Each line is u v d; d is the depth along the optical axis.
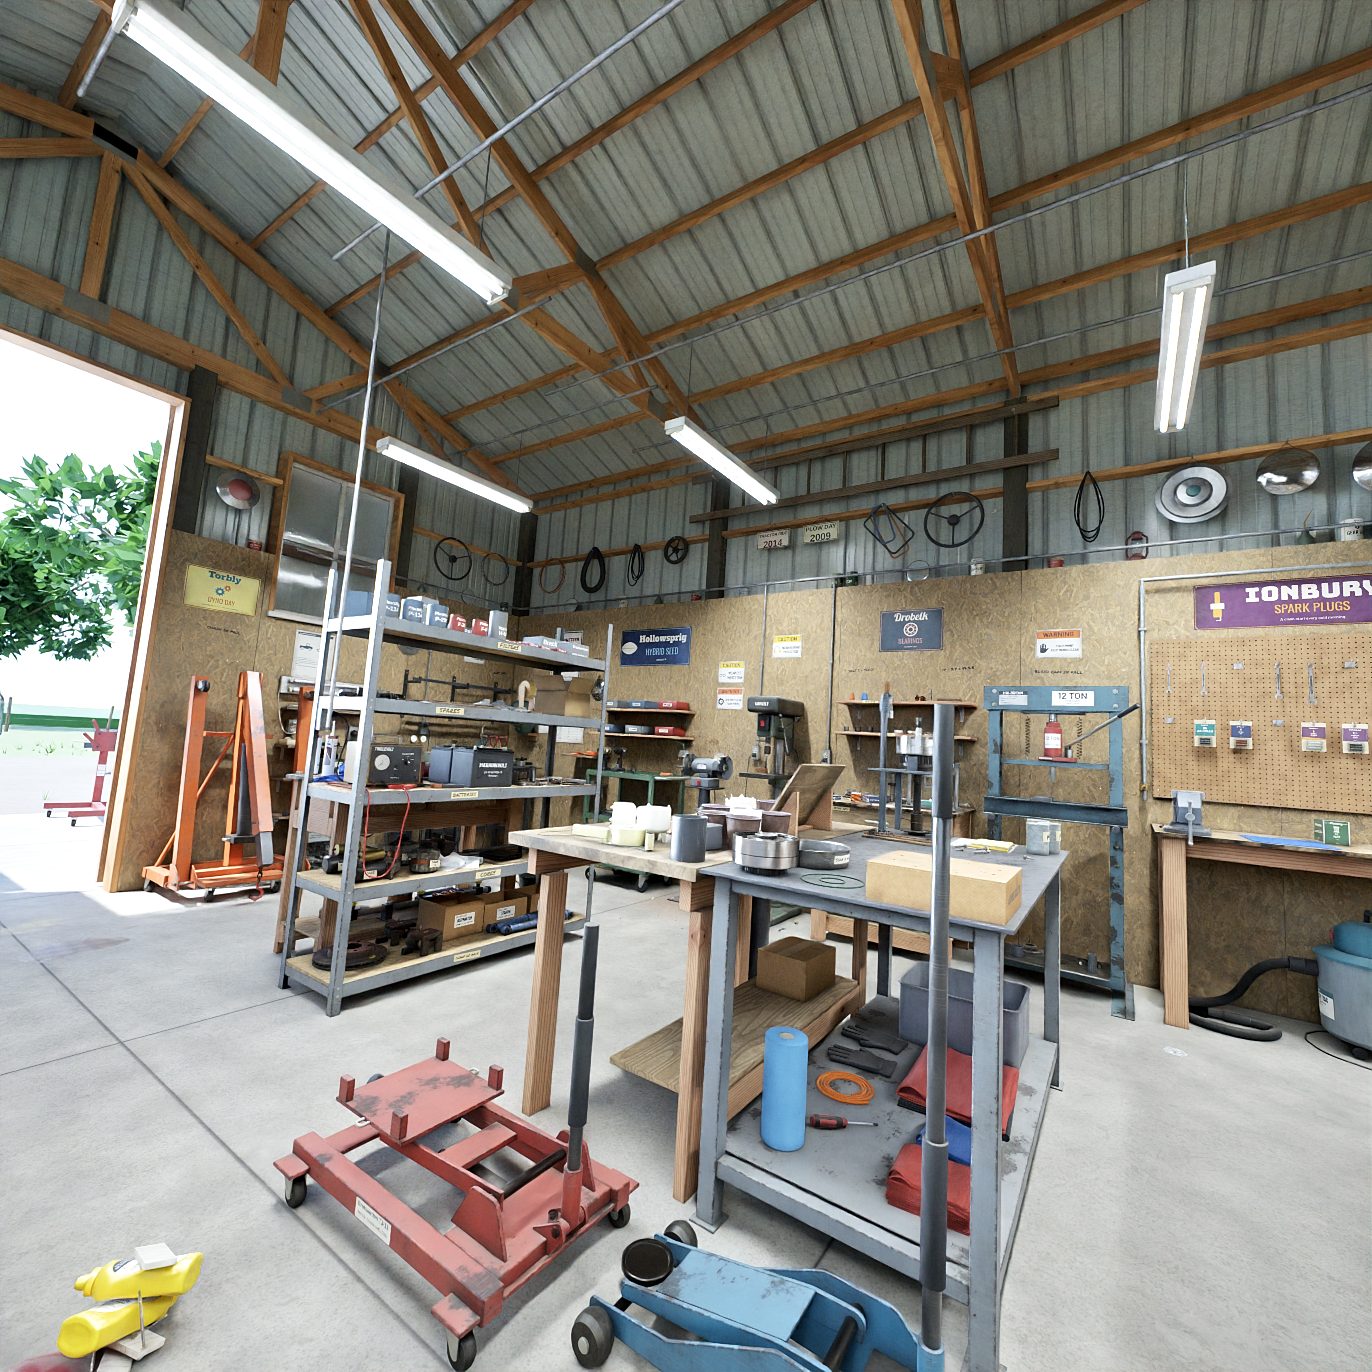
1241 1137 2.105
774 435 5.424
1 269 3.747
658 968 3.339
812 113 3.317
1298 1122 2.219
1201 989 3.386
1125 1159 1.947
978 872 1.393
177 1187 1.592
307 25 3.482
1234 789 3.392
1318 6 2.582
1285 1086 2.474
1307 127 2.930
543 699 3.873
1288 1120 2.228
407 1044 2.379
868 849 2.204
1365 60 2.630
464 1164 1.479
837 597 4.824
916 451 4.758
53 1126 1.793
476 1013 2.675
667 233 3.976
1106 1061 2.592
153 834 4.272
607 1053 2.404
